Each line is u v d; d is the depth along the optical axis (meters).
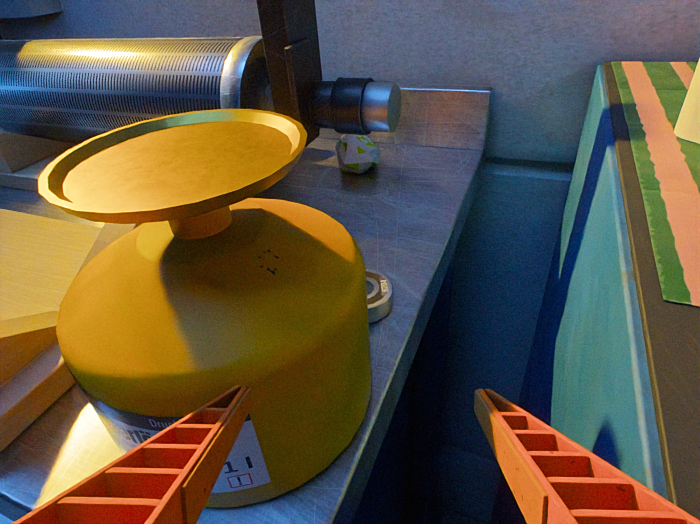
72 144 0.612
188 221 0.195
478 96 0.509
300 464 0.214
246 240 0.199
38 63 0.505
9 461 0.250
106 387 0.175
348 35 0.544
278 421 0.191
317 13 0.544
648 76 0.396
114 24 0.665
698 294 0.170
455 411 0.861
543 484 0.100
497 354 0.739
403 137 0.571
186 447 0.117
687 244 0.196
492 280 0.662
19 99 0.523
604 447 0.169
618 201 0.239
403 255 0.380
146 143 0.212
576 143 0.514
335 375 0.204
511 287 0.656
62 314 0.203
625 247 0.205
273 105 0.432
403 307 0.327
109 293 0.193
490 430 0.137
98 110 0.483
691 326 0.159
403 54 0.532
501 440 0.127
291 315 0.185
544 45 0.473
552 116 0.508
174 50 0.445
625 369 0.160
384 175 0.508
